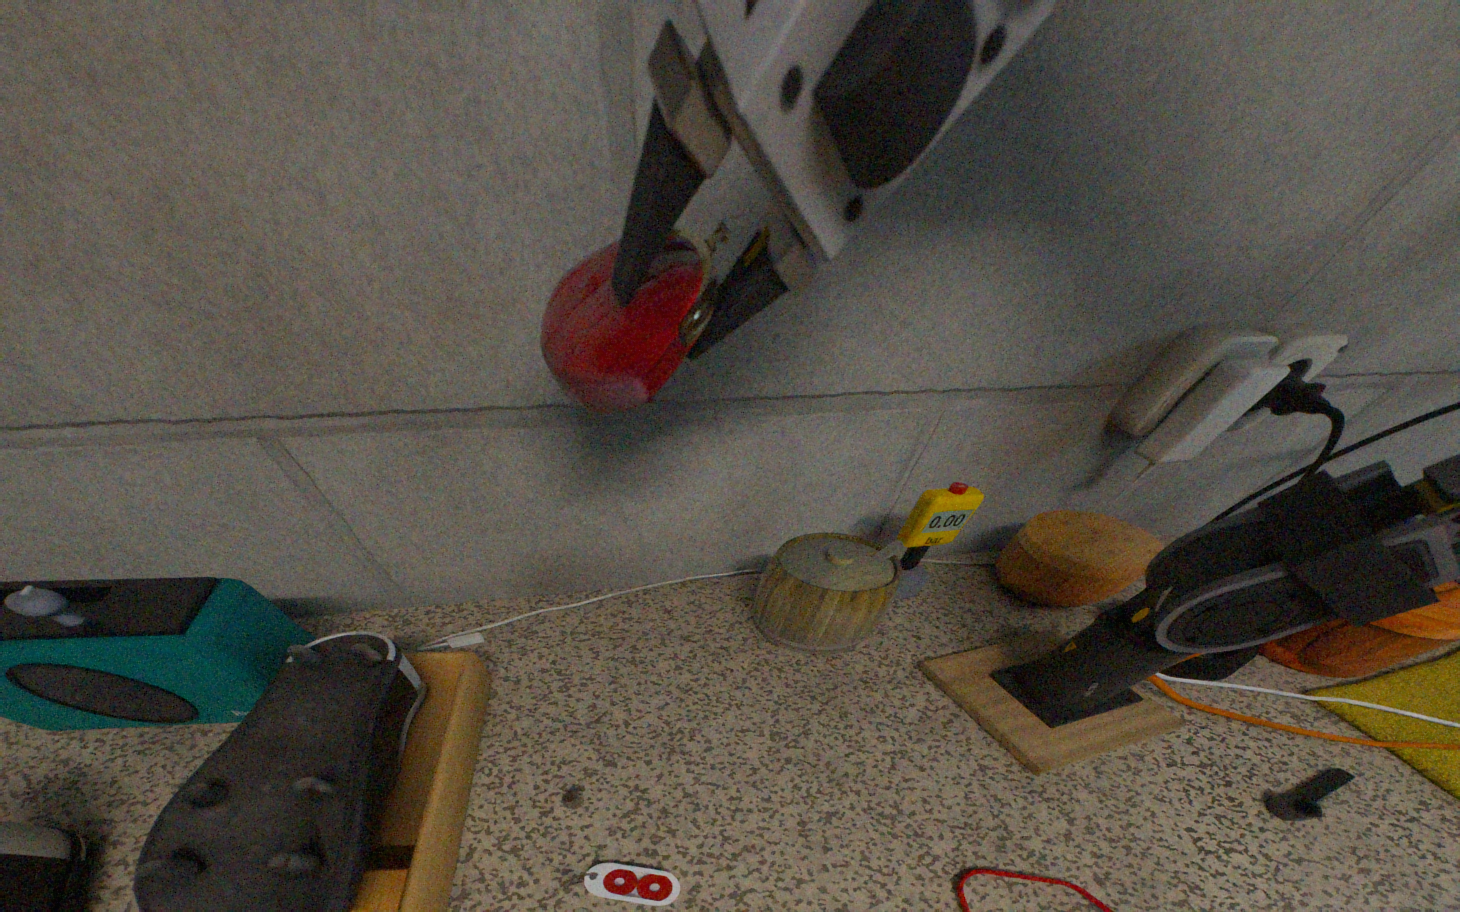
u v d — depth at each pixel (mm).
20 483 277
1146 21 198
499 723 335
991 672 368
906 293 273
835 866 283
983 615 426
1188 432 346
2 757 304
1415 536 180
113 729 320
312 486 311
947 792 316
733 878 277
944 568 465
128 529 314
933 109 128
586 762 319
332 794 217
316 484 310
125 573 344
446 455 309
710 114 132
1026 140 224
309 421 276
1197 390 334
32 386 238
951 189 235
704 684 364
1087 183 243
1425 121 246
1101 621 290
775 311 269
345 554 364
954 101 128
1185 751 344
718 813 301
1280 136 240
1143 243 273
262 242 208
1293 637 386
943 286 274
